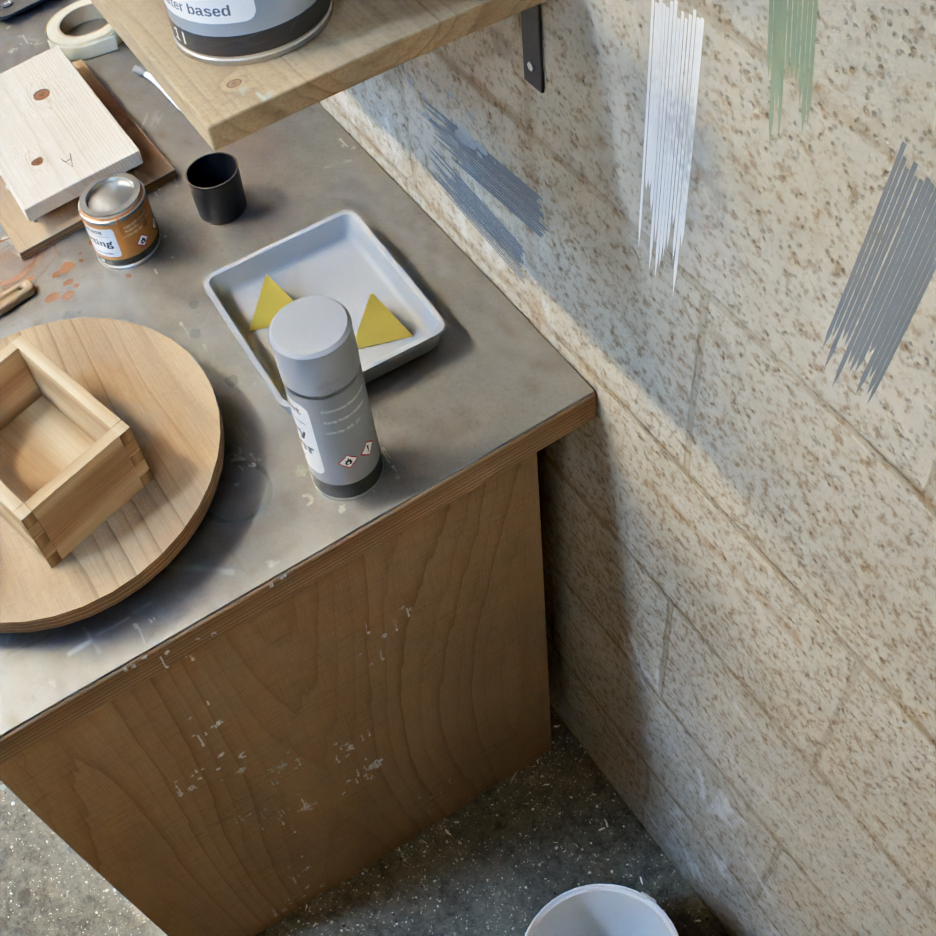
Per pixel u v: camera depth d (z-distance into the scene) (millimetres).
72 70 1437
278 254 1261
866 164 656
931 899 1034
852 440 810
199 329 1234
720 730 1307
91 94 1403
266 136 1406
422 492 1103
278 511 1099
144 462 1053
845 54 624
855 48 614
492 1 786
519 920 1725
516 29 929
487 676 1560
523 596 1462
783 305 804
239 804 1420
